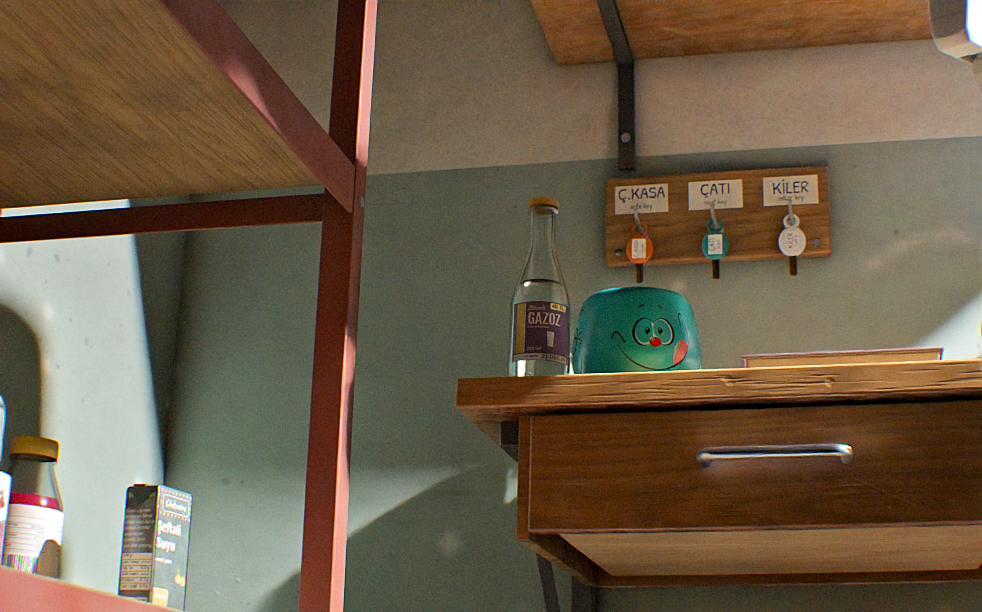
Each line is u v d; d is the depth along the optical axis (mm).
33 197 1340
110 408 1683
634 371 1344
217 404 1825
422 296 1802
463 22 1904
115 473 1686
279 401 1806
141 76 1091
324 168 1214
